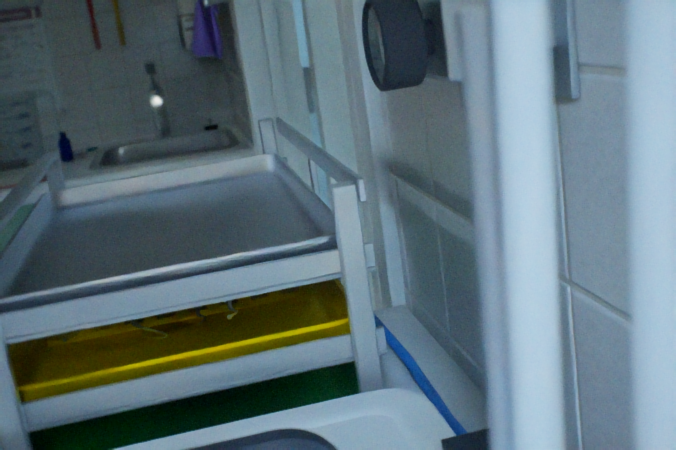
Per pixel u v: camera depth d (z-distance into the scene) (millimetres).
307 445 293
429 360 657
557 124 407
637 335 130
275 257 419
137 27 2485
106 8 2456
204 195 637
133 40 2491
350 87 789
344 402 400
